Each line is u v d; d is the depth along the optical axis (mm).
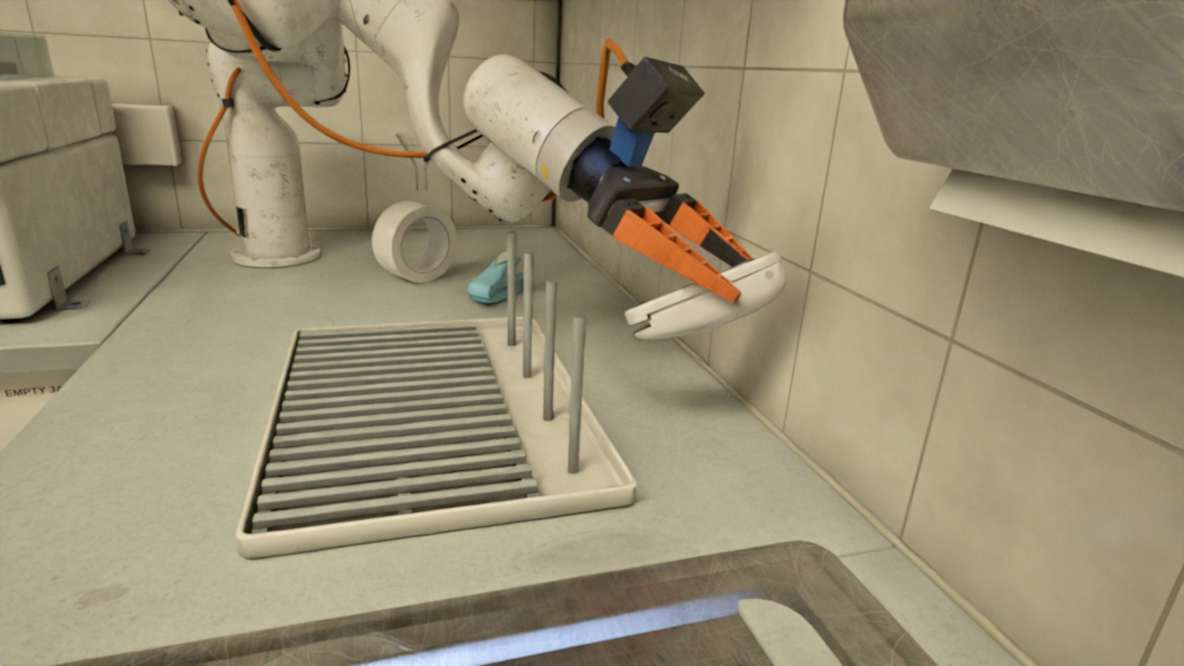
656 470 539
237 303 844
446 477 481
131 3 1027
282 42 610
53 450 520
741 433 602
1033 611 370
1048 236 262
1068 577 349
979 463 399
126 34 1039
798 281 562
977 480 401
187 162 1123
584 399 608
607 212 527
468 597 394
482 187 652
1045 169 245
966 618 405
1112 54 195
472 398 597
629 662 367
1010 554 382
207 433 555
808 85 534
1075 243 252
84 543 426
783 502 507
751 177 624
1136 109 200
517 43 1205
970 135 268
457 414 573
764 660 373
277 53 849
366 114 1175
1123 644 325
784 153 571
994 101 246
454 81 1197
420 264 986
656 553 445
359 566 419
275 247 996
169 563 413
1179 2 172
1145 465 310
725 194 673
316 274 973
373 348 696
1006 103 241
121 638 359
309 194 1194
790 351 580
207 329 761
